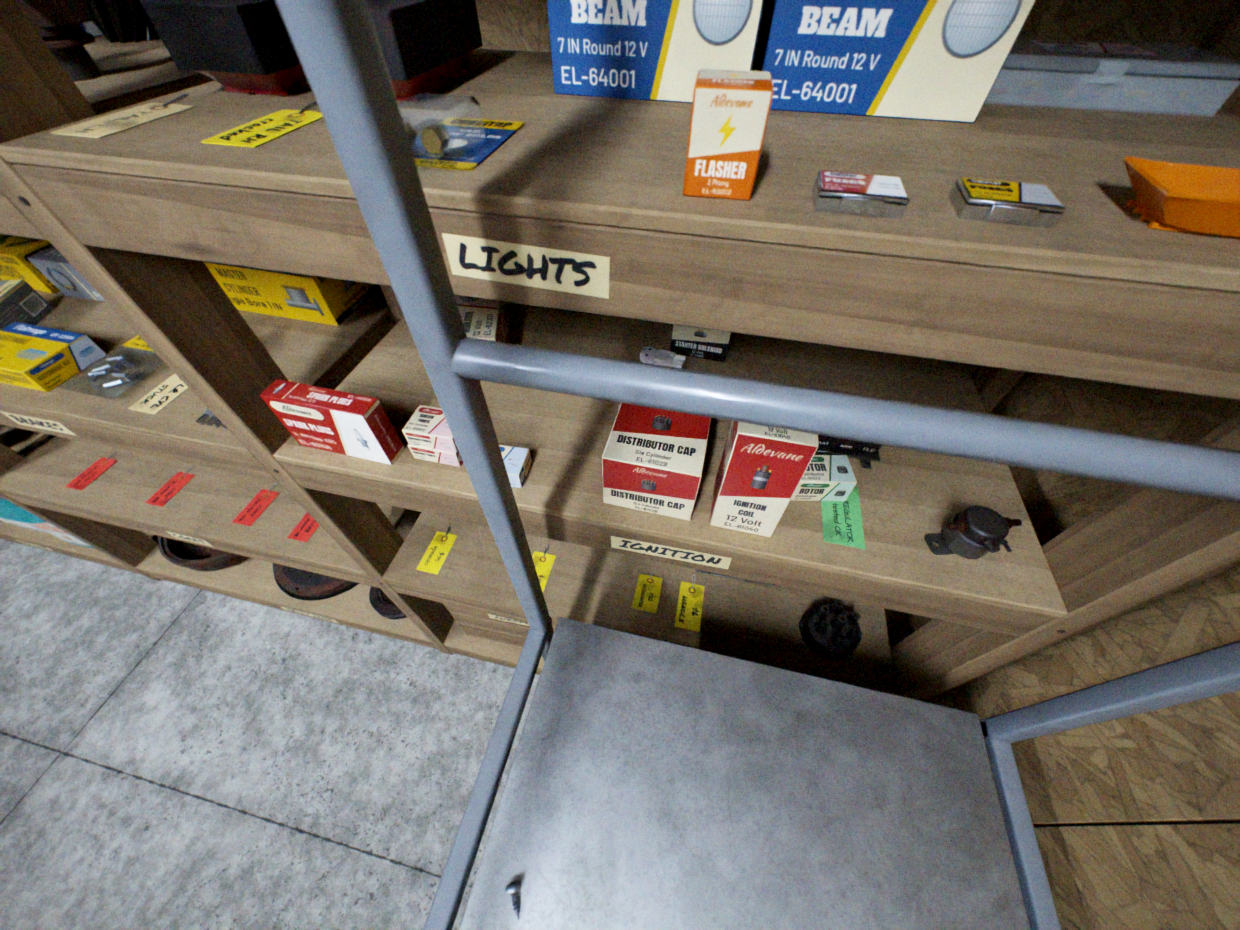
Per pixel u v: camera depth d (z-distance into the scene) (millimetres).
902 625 934
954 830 491
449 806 1105
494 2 561
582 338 800
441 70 448
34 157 343
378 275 356
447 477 602
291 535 982
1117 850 461
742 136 259
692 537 546
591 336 804
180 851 1050
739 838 486
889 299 282
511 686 587
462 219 305
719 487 510
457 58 466
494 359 266
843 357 769
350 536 810
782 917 448
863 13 358
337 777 1141
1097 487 556
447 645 1250
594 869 470
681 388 250
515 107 418
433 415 596
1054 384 653
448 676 1293
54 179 356
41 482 1071
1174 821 422
